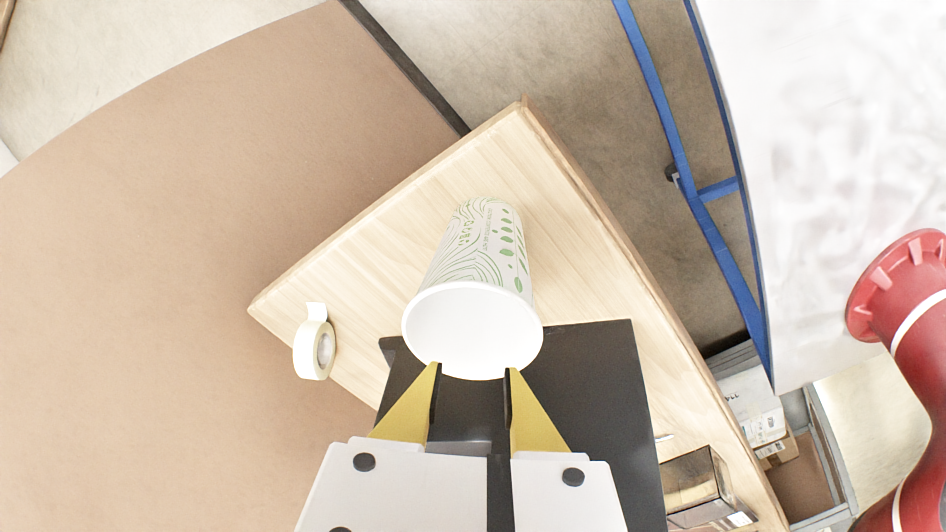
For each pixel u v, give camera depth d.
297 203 0.572
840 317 0.516
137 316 0.336
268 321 0.437
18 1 0.967
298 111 0.657
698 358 0.420
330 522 0.091
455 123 1.160
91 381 0.277
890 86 0.324
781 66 0.343
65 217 0.306
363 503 0.098
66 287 0.287
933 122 0.331
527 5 1.012
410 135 0.929
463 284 0.231
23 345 0.237
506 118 0.289
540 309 0.387
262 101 0.597
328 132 0.698
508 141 0.297
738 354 1.434
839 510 0.856
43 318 0.260
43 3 0.993
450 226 0.306
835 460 0.957
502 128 0.292
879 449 2.179
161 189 0.407
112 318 0.315
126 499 0.256
